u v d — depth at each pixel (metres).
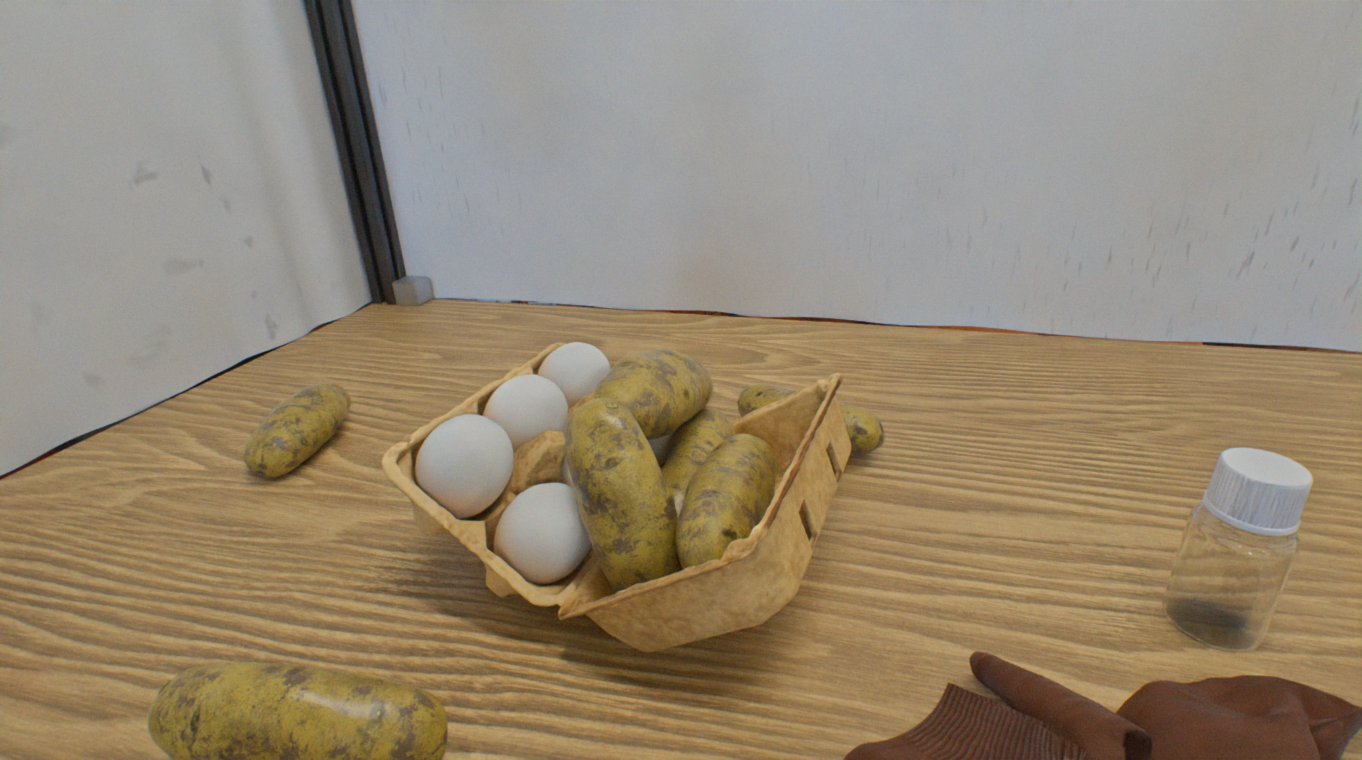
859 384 0.526
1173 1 0.493
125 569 0.351
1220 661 0.276
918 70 0.556
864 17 0.554
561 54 0.627
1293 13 0.483
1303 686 0.252
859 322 1.507
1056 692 0.222
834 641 0.292
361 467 0.437
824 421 0.319
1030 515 0.368
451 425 0.300
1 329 0.441
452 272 0.754
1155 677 0.270
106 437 0.486
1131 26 0.505
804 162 0.614
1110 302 0.583
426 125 0.694
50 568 0.354
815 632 0.297
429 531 0.313
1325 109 0.500
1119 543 0.345
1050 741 0.208
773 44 0.578
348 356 0.614
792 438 0.374
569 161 0.667
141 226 0.517
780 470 0.379
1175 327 0.579
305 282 0.675
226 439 0.477
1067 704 0.216
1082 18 0.514
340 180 0.708
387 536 0.370
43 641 0.307
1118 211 0.555
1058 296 0.595
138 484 0.427
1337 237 0.530
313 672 0.232
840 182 0.612
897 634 0.295
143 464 0.449
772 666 0.281
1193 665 0.275
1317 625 0.292
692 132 0.630
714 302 0.693
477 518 0.331
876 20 0.552
